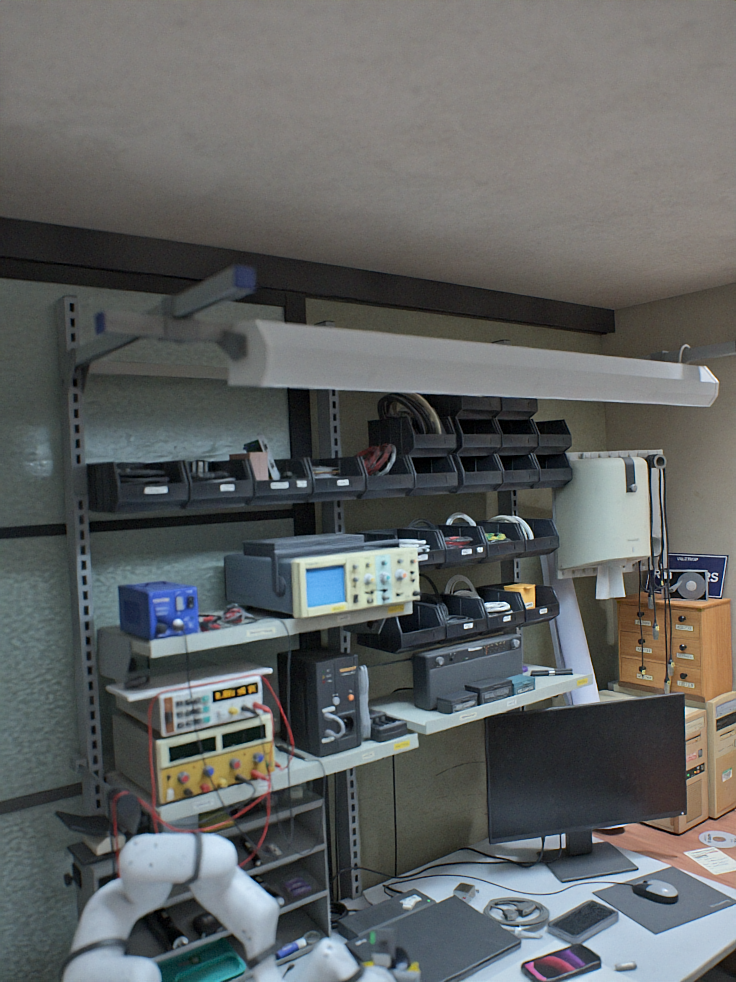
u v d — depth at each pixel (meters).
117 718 1.725
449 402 2.187
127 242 1.867
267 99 1.245
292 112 1.294
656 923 1.949
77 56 1.085
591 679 2.325
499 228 1.959
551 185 1.677
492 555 2.216
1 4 0.952
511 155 1.510
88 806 1.756
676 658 2.632
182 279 1.966
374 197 1.708
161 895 1.376
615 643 3.064
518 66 1.174
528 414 2.331
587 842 2.330
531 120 1.360
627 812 2.274
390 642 2.055
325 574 1.731
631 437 2.969
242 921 1.342
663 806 2.296
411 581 1.868
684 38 1.105
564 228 1.978
